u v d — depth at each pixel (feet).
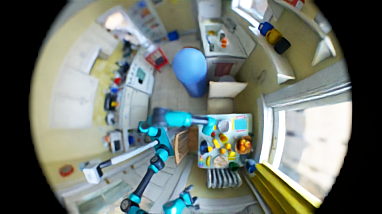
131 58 3.752
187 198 0.642
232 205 0.678
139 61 4.210
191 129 3.489
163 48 7.130
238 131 2.131
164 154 2.057
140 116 4.784
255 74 1.814
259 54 1.318
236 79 3.507
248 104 2.528
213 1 1.359
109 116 2.817
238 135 2.118
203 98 5.076
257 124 1.875
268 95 1.308
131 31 2.053
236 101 3.807
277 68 0.560
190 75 2.301
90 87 1.476
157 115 1.034
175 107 5.461
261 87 1.624
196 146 3.304
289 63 0.457
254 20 0.817
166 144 2.409
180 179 2.139
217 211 0.669
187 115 1.229
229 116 2.299
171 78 5.955
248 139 1.900
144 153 3.940
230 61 2.395
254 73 1.858
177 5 2.788
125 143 3.459
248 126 2.069
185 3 2.624
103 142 2.242
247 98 2.587
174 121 1.118
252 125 2.030
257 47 1.263
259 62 1.446
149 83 5.634
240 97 3.264
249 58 1.905
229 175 1.724
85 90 1.206
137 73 3.960
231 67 2.680
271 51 0.597
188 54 1.880
